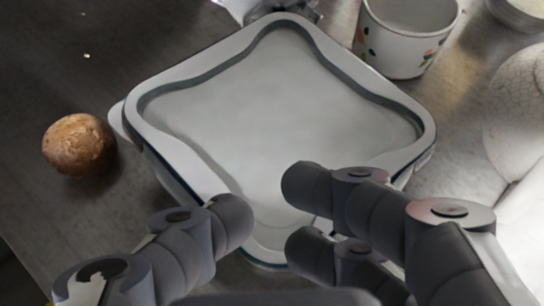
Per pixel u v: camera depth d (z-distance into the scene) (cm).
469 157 36.9
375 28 37.6
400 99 30.6
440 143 37.5
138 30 42.5
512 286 7.2
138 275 9.8
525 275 31.7
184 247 11.8
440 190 35.0
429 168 36.0
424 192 34.8
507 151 32.4
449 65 42.7
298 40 34.5
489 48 44.3
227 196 14.7
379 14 43.9
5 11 42.6
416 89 40.7
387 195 10.9
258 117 30.1
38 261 29.9
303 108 30.8
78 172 31.7
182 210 13.6
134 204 32.6
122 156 34.8
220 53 31.9
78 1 44.1
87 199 32.6
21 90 37.7
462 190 35.1
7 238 30.7
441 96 40.4
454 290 6.9
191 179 26.1
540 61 32.0
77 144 31.3
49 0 43.9
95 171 32.6
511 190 33.6
